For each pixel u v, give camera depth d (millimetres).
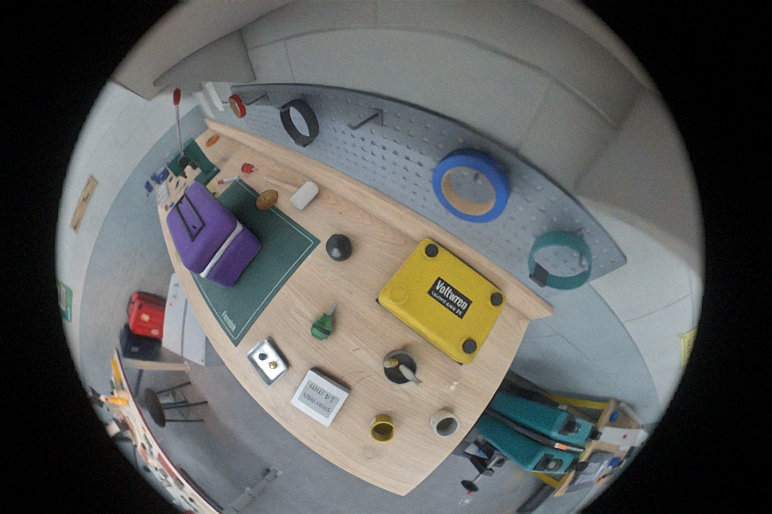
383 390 376
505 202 211
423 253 406
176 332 721
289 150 548
